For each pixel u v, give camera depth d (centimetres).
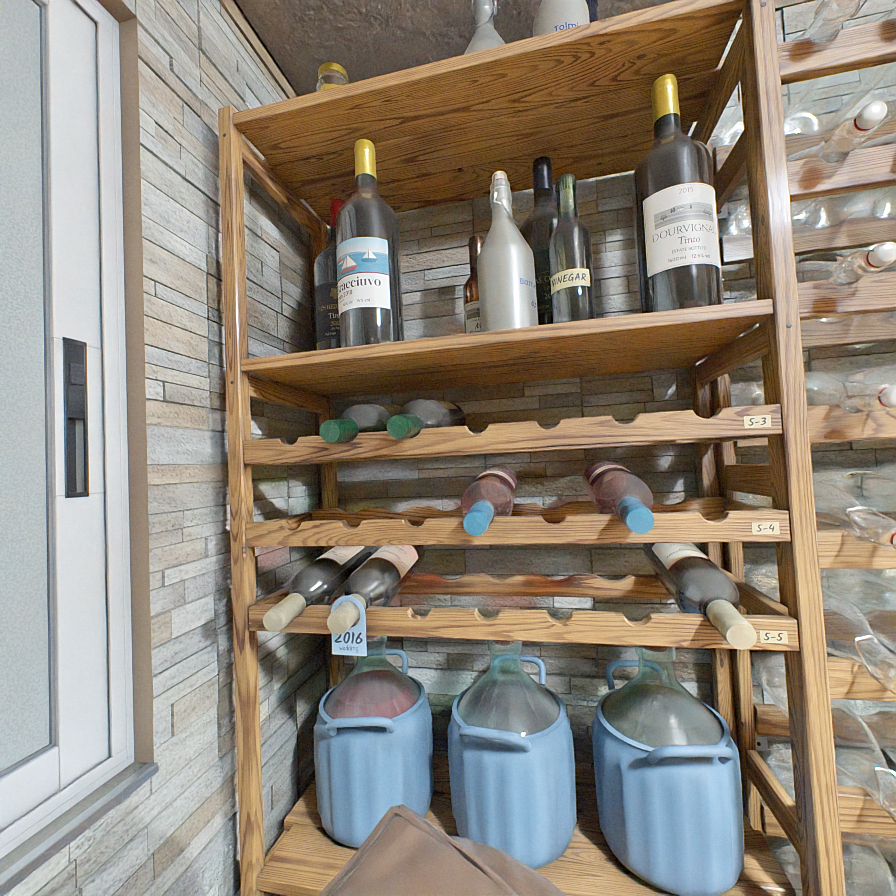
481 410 90.5
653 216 57.0
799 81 57.3
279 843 70.7
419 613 92.2
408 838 36.0
